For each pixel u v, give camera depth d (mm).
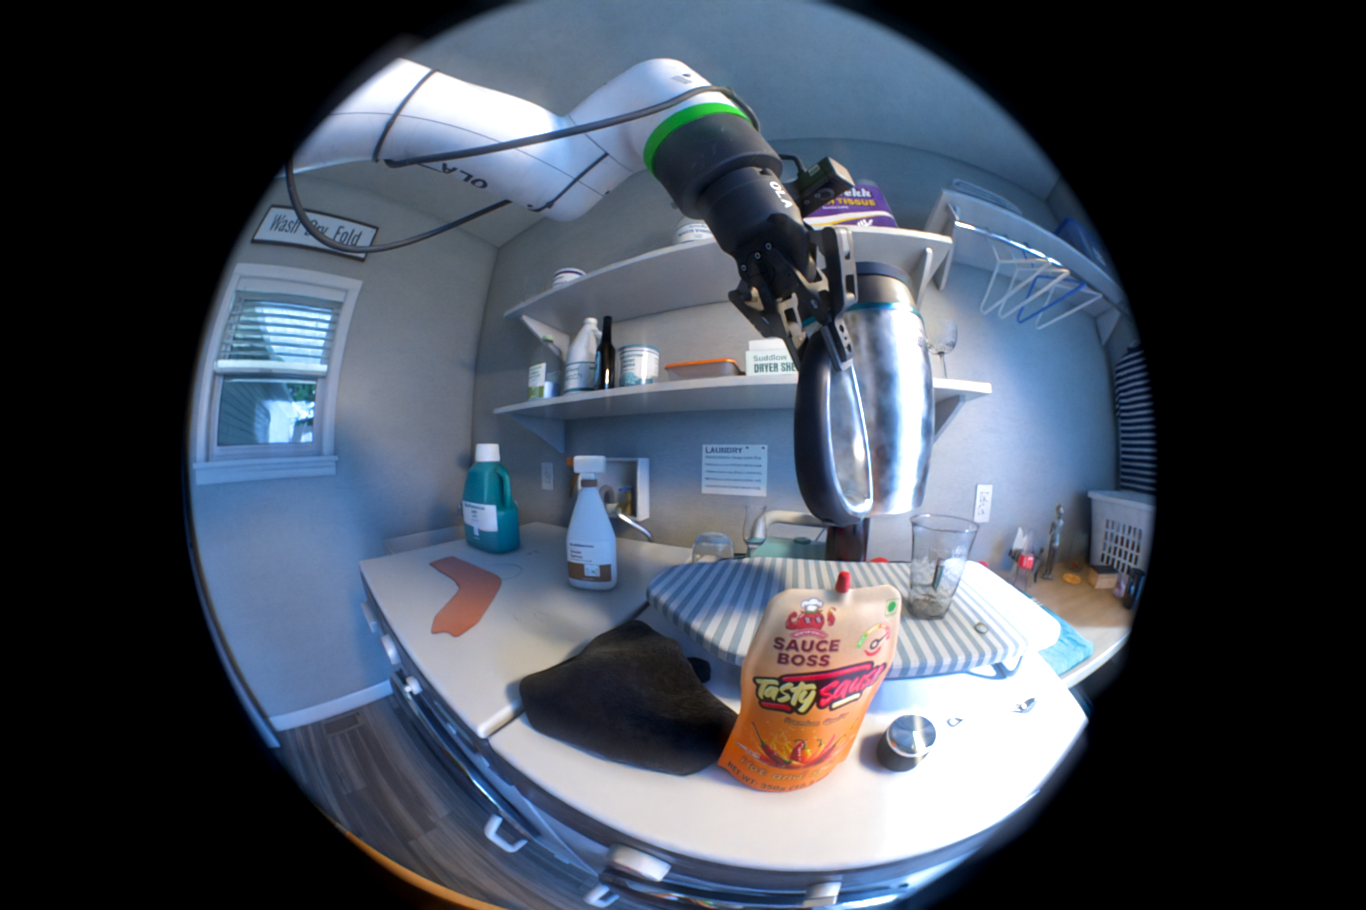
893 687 215
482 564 601
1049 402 371
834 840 62
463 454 1398
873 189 433
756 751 144
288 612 356
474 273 1275
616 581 562
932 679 199
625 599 507
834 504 195
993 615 178
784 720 136
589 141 144
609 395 669
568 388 812
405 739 529
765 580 409
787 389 552
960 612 215
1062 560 323
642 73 86
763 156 126
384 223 633
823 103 398
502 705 215
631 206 967
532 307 822
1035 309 341
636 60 303
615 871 124
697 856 77
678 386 598
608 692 219
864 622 133
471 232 1155
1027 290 343
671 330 919
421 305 1022
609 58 278
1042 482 406
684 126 116
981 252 375
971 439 549
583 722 188
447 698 198
